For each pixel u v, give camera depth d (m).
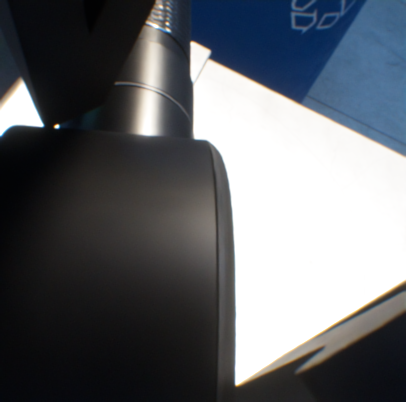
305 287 0.331
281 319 0.315
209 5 1.465
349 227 0.364
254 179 0.363
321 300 0.329
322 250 0.348
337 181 0.383
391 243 0.367
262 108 0.399
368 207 0.378
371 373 0.050
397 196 0.391
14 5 0.108
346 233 0.361
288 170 0.375
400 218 0.381
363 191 0.385
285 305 0.320
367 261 0.354
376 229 0.370
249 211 0.348
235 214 0.344
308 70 1.645
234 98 0.396
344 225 0.364
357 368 0.051
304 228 0.353
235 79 0.407
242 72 1.563
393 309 0.058
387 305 0.069
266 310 0.315
